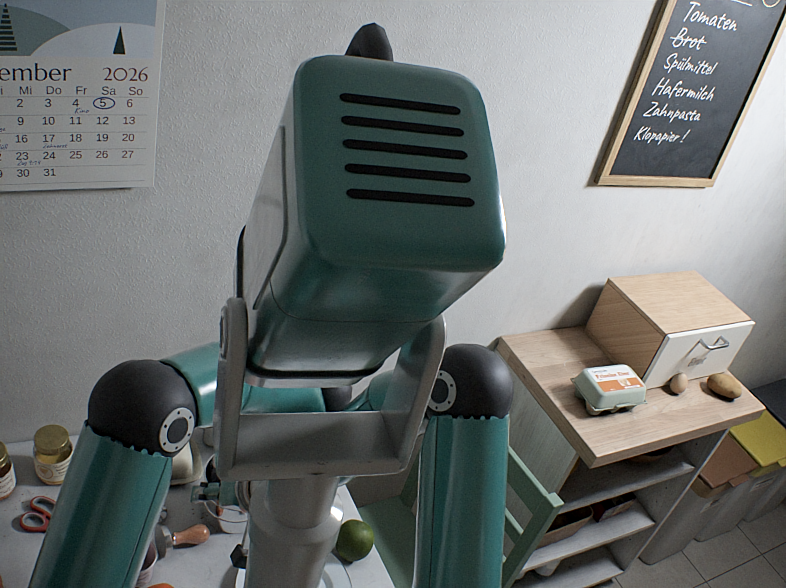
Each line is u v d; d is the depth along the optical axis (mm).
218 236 1200
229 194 1160
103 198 1067
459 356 673
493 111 1280
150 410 549
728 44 1408
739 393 1640
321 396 782
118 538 541
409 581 1551
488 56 1202
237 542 1215
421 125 259
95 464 541
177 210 1136
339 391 818
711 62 1420
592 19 1241
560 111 1345
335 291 258
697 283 1775
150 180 1068
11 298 1098
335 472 376
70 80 923
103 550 535
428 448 671
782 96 1601
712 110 1512
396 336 322
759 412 1670
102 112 971
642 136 1469
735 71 1467
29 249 1062
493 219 256
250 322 341
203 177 1120
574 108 1355
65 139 970
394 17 1087
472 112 270
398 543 1633
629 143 1465
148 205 1108
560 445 1507
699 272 1906
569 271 1655
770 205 1863
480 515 650
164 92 1008
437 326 343
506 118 1302
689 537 2295
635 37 1307
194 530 1174
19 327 1137
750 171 1726
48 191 1020
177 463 1268
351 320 292
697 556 2357
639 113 1424
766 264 2049
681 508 2121
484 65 1210
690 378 1694
